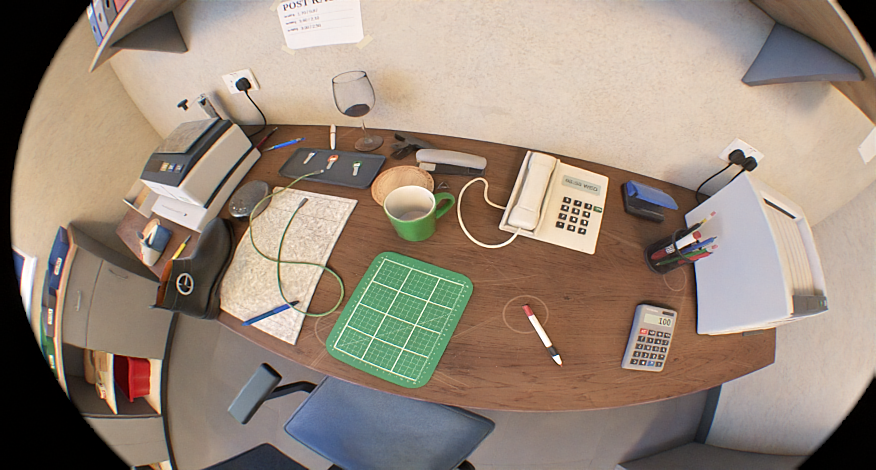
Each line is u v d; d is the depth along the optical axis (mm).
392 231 457
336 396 457
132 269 524
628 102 415
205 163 372
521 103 490
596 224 465
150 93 432
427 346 343
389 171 528
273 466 178
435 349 341
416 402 481
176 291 232
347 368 310
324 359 313
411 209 469
